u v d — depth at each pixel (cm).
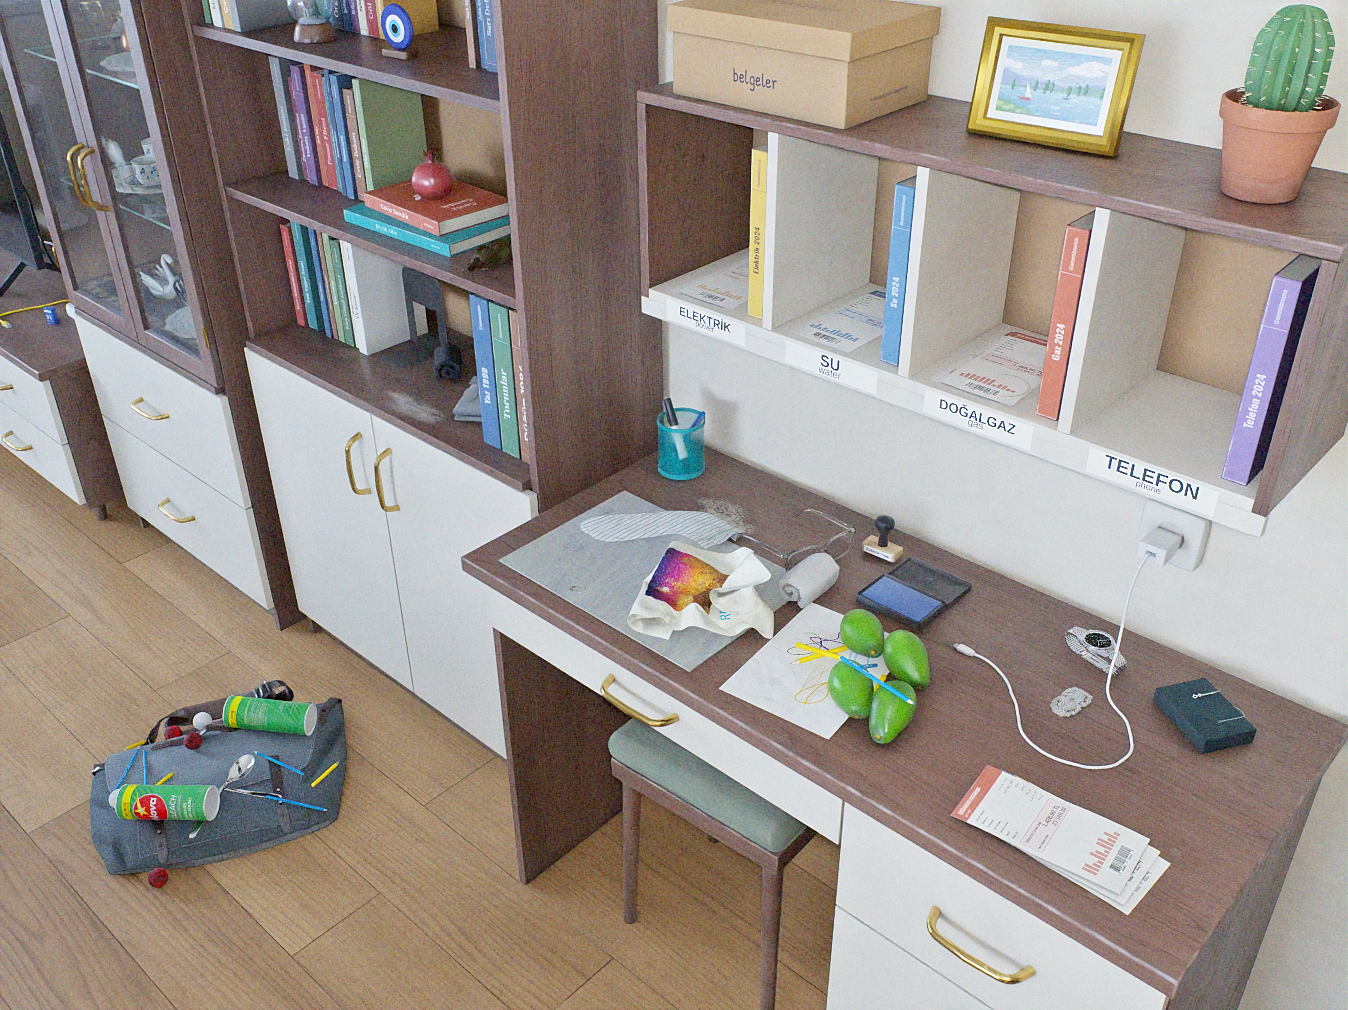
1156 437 143.4
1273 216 123.1
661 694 173.4
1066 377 141.5
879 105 155.2
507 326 201.0
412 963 219.3
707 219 187.5
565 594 183.4
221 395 267.6
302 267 254.9
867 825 153.6
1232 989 173.3
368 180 229.5
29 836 245.8
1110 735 157.0
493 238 214.1
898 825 146.1
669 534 196.7
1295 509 153.9
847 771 152.1
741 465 215.6
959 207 151.3
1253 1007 189.7
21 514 347.5
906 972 160.1
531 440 203.9
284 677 286.2
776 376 205.8
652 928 225.2
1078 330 138.1
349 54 203.4
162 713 276.2
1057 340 142.4
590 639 176.2
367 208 222.8
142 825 240.9
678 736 174.7
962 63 160.7
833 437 202.5
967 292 160.7
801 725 159.0
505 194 231.6
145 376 290.2
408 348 252.9
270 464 273.8
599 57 184.2
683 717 171.9
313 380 243.8
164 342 274.5
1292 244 118.7
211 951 222.0
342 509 258.0
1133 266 140.4
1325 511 151.4
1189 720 156.0
